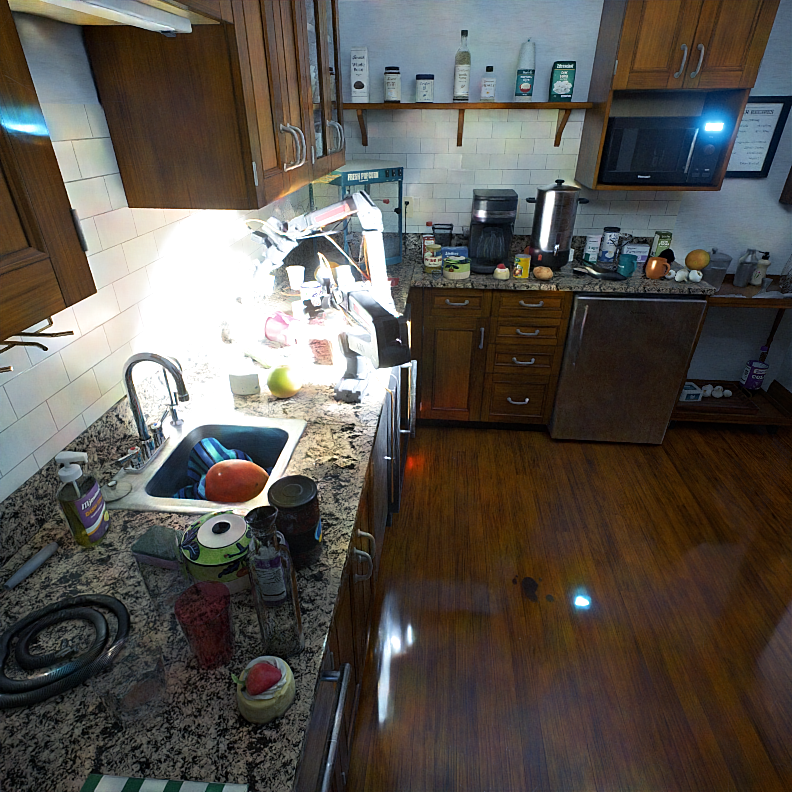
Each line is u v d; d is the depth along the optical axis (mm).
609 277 2443
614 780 1421
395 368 1846
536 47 2477
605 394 2651
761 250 2832
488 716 1569
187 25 960
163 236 1411
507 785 1410
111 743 666
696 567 2078
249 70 1130
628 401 2658
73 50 1062
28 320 558
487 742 1505
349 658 1330
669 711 1583
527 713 1576
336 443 1260
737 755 1477
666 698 1618
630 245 2739
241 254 1957
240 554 839
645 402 2651
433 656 1739
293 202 2590
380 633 1816
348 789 1402
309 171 1654
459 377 2744
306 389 1504
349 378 1474
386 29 2499
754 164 2612
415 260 2797
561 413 2732
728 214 2759
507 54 2501
